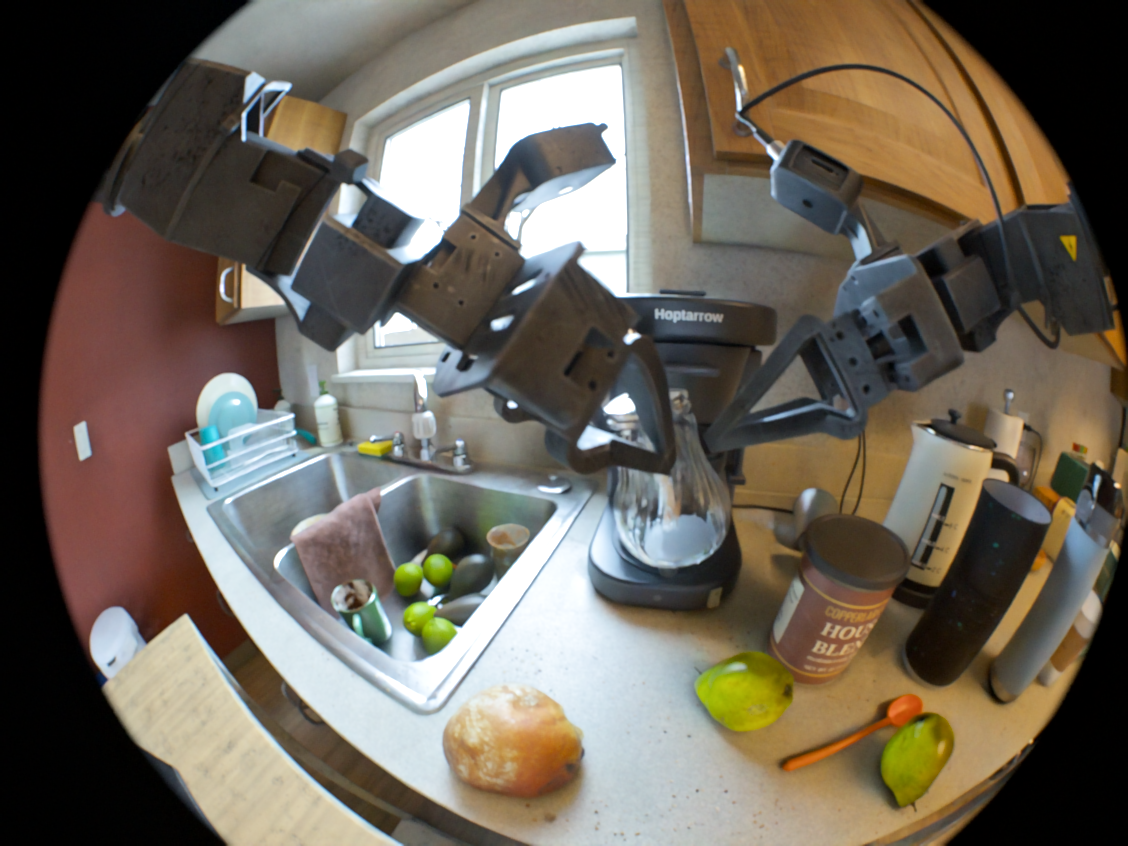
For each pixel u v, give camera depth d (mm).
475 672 257
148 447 457
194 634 137
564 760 153
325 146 625
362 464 767
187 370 620
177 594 494
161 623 358
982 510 143
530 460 738
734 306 250
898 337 113
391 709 198
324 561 449
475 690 237
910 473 302
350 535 502
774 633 256
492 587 613
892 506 335
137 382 387
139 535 369
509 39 450
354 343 950
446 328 118
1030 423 311
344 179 68
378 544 558
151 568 395
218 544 336
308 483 721
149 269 323
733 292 540
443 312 116
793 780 125
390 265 84
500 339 79
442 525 712
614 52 493
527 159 108
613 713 221
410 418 820
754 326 257
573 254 73
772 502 565
